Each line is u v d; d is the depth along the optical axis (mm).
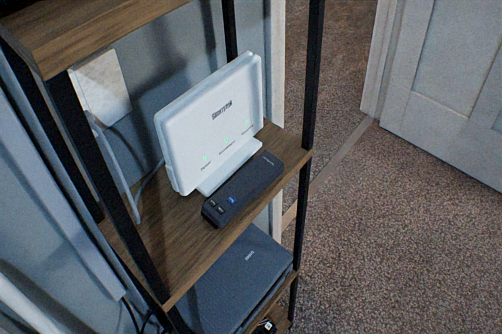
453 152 1348
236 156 483
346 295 1059
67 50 166
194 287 655
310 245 1190
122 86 402
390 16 1278
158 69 450
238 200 421
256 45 598
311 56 396
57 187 382
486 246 1126
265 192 449
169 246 402
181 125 372
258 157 468
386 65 1424
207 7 470
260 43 605
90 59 357
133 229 269
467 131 1254
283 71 685
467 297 1011
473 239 1150
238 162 475
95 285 520
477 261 1092
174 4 209
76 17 174
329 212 1278
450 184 1328
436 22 1140
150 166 516
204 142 417
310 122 460
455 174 1361
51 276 439
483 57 1081
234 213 418
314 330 992
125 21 187
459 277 1060
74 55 171
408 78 1333
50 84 167
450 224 1202
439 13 1115
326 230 1227
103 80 377
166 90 478
